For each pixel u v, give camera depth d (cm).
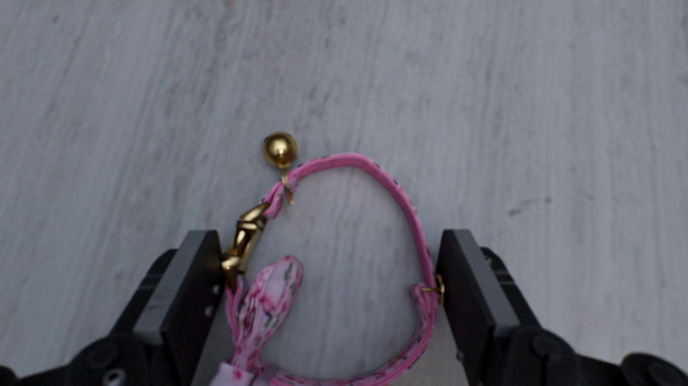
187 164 13.2
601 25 15.4
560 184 13.5
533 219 13.2
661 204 13.5
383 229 12.9
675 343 12.3
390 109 14.0
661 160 13.9
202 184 13.0
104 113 13.5
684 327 12.4
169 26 14.5
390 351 11.9
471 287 9.0
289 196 12.0
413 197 13.2
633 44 15.2
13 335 11.6
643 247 13.1
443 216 13.1
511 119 14.1
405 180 13.3
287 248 12.6
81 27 14.4
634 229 13.2
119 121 13.5
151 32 14.4
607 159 13.9
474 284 9.0
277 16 14.9
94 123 13.4
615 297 12.6
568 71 14.8
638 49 15.1
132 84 13.9
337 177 13.3
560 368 7.0
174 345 8.0
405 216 13.0
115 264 12.2
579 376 6.9
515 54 14.9
